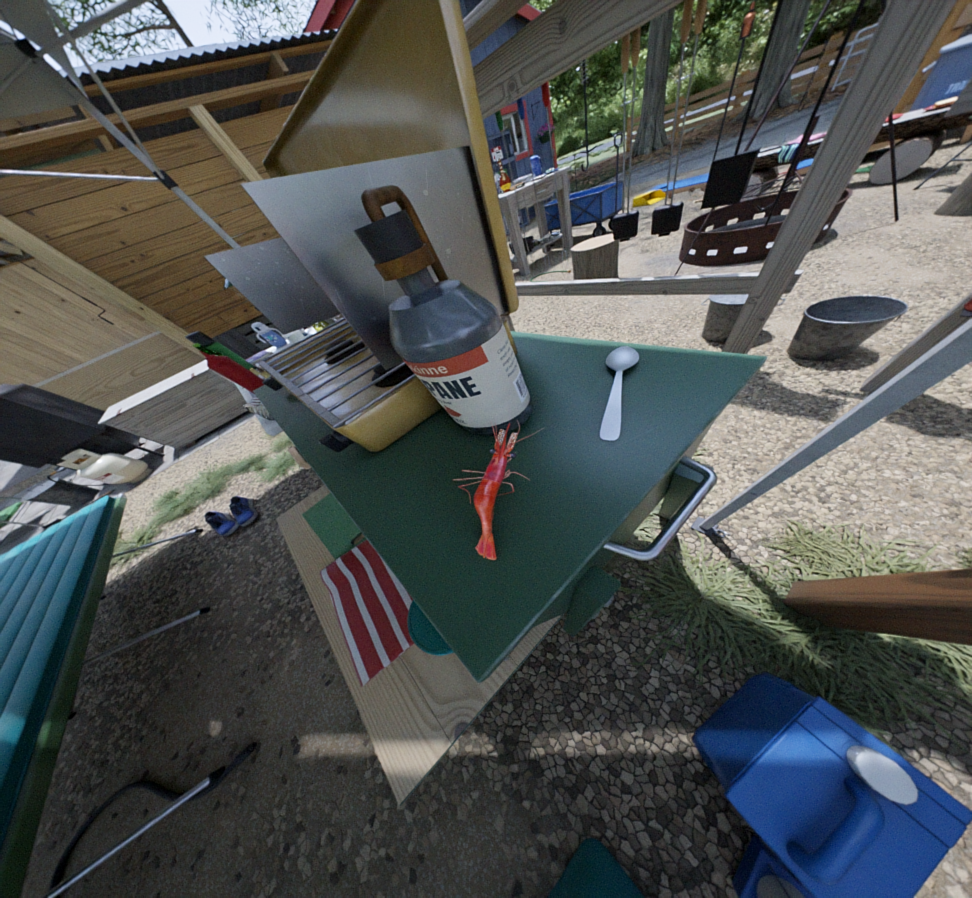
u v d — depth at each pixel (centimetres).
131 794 85.6
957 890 44.5
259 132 193.9
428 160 23.3
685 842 54.3
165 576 150.7
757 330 112.3
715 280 113.0
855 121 64.3
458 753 71.6
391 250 16.8
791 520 85.0
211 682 102.6
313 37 182.9
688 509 27.1
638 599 83.3
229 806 77.1
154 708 102.2
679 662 71.6
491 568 21.1
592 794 61.3
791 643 67.4
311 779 76.1
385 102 27.7
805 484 91.6
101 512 134.5
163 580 149.0
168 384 248.2
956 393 97.7
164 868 72.3
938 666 59.2
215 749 87.5
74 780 93.2
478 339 20.6
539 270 338.4
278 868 66.8
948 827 37.8
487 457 29.5
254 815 74.4
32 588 105.3
